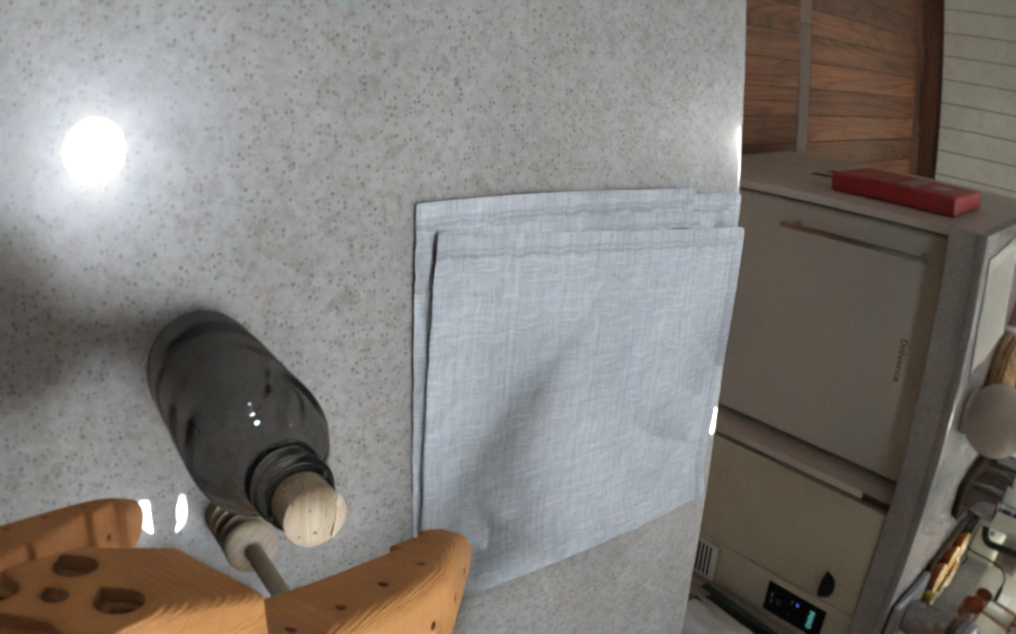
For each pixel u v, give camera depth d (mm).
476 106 262
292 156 224
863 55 2187
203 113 202
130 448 214
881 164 2454
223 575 71
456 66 252
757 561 1580
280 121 218
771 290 1479
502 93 268
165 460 223
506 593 351
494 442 309
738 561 1630
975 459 1394
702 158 350
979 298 1044
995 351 1230
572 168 300
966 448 1285
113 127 185
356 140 237
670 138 332
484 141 269
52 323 188
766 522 1539
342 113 231
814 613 1458
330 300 248
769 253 1463
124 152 189
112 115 184
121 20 176
